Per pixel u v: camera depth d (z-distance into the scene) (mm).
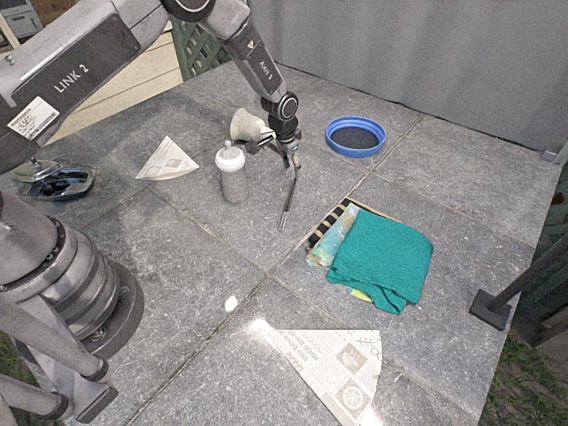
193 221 748
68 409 313
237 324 579
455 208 772
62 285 427
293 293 621
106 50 343
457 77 946
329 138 914
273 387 509
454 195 802
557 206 1087
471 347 549
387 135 981
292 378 518
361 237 680
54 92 331
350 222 718
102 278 498
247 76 536
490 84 899
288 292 622
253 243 703
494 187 821
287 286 631
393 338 561
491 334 564
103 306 505
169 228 734
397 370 525
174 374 523
